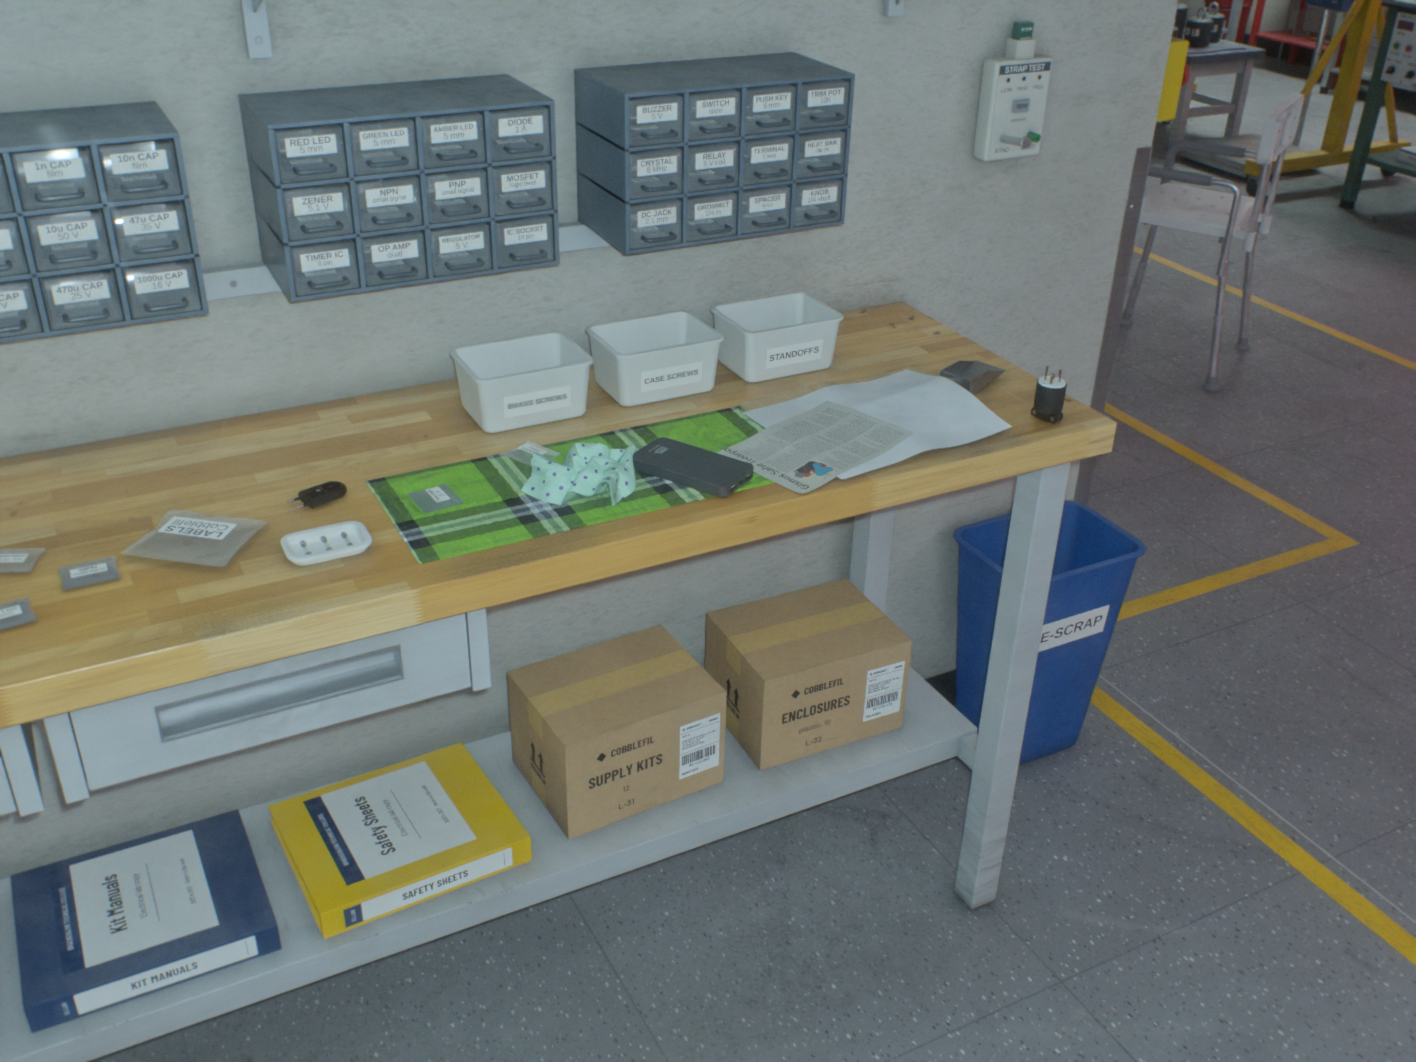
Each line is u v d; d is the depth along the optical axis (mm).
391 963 2124
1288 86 8153
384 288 1600
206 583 1403
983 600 2418
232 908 1759
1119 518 3439
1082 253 2332
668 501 1581
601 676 2005
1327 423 3972
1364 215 5837
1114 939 2209
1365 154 5805
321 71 1611
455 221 1605
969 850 2212
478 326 1856
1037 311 2343
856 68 1955
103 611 1354
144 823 1960
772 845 2377
